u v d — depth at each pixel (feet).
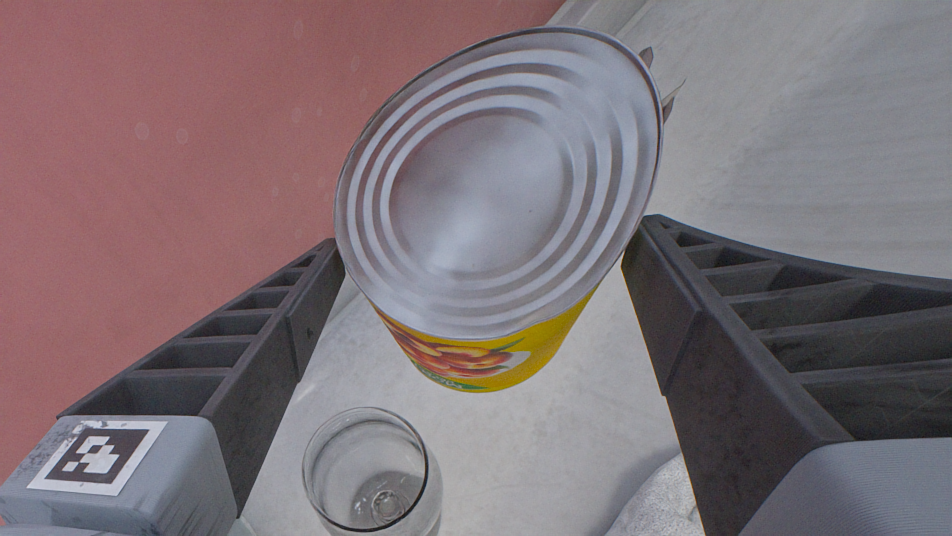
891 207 1.062
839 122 1.107
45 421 1.207
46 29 0.613
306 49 0.845
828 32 1.136
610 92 0.360
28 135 0.698
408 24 0.929
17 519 0.299
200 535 0.293
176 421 0.293
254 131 0.921
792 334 0.232
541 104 0.379
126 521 0.260
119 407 0.360
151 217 0.947
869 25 1.117
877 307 0.245
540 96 0.378
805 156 1.117
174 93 0.775
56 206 0.814
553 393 1.275
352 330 1.508
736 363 0.233
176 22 0.695
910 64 1.087
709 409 0.252
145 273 1.050
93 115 0.730
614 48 0.358
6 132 0.677
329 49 0.871
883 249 1.056
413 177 0.428
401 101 0.424
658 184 1.211
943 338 0.221
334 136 1.041
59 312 0.994
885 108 1.088
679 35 1.232
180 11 0.687
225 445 0.309
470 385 0.660
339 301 1.465
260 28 0.771
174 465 0.268
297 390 1.559
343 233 0.463
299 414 1.551
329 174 1.125
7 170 0.719
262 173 1.015
